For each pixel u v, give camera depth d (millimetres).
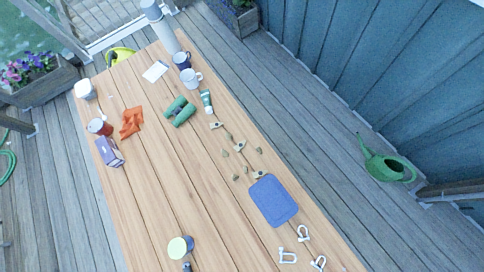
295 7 1625
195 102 1085
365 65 1357
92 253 1608
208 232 830
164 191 926
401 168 1386
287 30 1899
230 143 964
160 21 1034
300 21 1640
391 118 1399
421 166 1438
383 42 1158
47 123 2190
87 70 2413
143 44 2438
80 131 2081
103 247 1606
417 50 1027
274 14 1933
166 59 1238
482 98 908
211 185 902
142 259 828
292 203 749
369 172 1507
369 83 1391
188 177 932
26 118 2265
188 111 1014
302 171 1599
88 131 1018
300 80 1919
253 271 755
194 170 940
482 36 781
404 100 1234
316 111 1774
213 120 1026
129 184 964
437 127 1169
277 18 1927
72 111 2201
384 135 1581
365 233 1381
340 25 1347
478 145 1034
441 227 1331
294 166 1623
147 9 968
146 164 989
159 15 1015
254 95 1943
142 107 1125
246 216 838
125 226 890
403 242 1331
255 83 1981
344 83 1637
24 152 2087
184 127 1036
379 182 1487
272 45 2132
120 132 1075
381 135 1613
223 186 892
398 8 993
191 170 942
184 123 1045
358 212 1434
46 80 2109
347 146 1620
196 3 2582
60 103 2273
